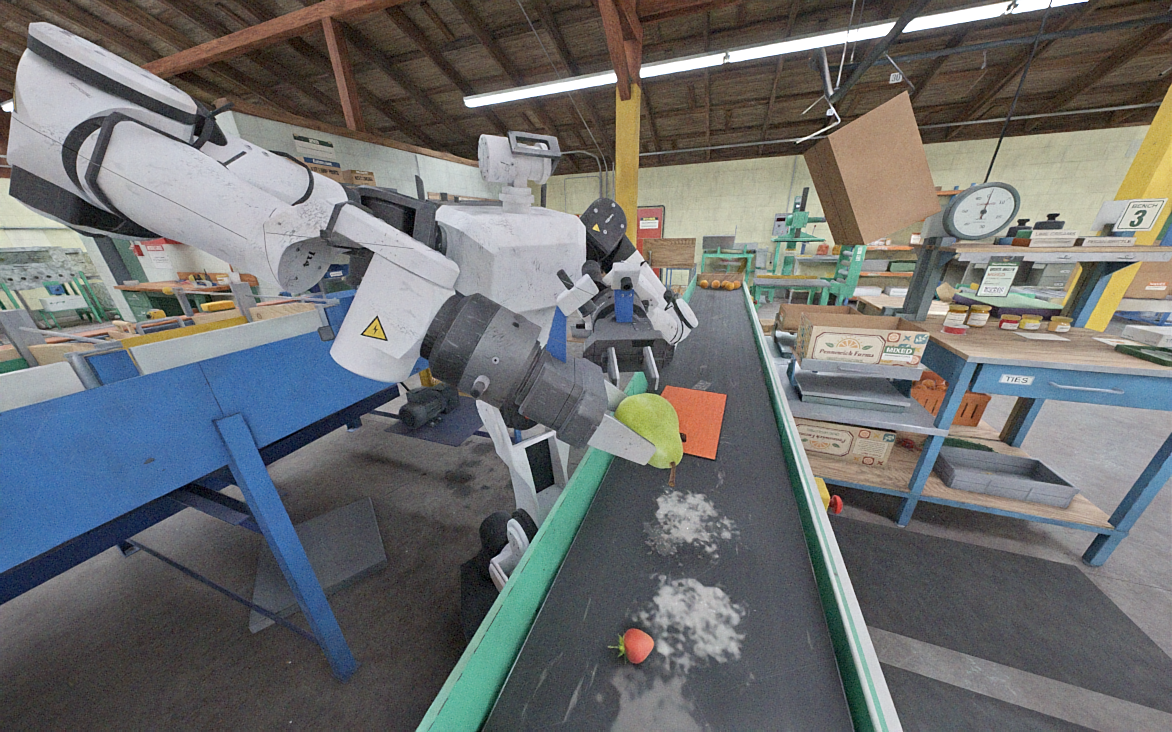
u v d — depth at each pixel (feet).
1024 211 17.090
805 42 12.198
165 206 0.810
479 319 0.948
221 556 5.215
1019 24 11.902
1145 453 6.889
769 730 1.310
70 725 3.432
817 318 5.930
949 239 5.300
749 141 19.902
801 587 1.821
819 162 5.201
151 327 5.232
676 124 18.957
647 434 1.084
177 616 4.400
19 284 18.306
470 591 4.021
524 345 0.973
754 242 20.898
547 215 2.100
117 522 4.022
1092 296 5.078
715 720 1.340
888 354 4.986
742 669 1.492
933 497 5.058
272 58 16.450
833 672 1.473
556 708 1.386
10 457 1.787
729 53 13.006
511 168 1.887
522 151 1.832
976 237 5.147
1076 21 11.038
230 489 6.605
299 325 4.006
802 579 1.861
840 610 1.605
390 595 4.583
